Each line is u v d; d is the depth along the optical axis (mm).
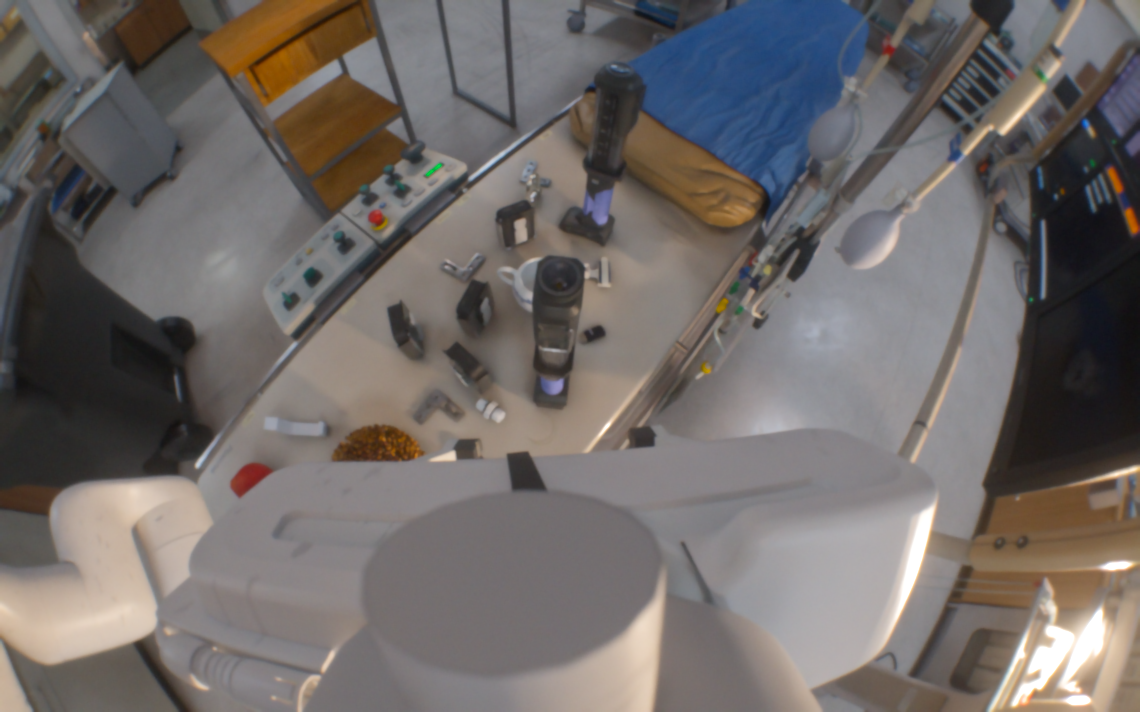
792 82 830
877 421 1451
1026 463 306
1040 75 84
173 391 1307
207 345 1497
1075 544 145
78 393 682
